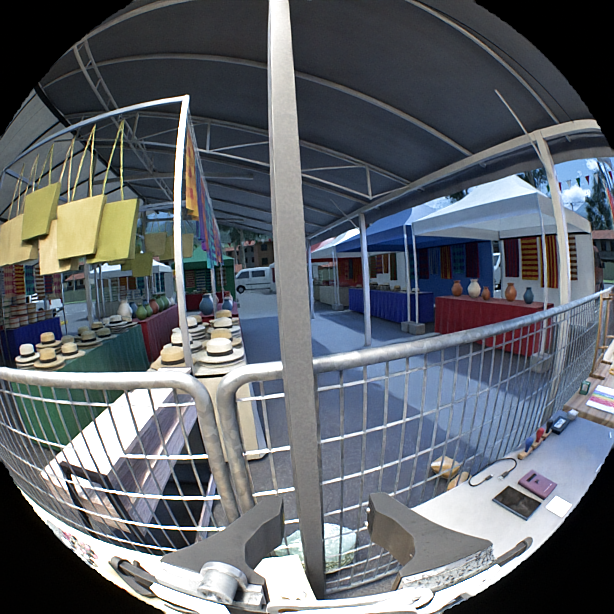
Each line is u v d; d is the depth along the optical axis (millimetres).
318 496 430
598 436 370
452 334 586
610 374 676
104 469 489
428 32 955
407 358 563
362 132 2493
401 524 96
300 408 409
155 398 992
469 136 1944
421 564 61
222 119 2691
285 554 854
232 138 3135
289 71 367
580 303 797
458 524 408
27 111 1118
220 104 2351
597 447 320
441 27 851
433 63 1244
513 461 557
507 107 1305
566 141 1143
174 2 646
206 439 461
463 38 859
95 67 1148
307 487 423
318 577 460
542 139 1270
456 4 507
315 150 3150
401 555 86
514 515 343
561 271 1413
